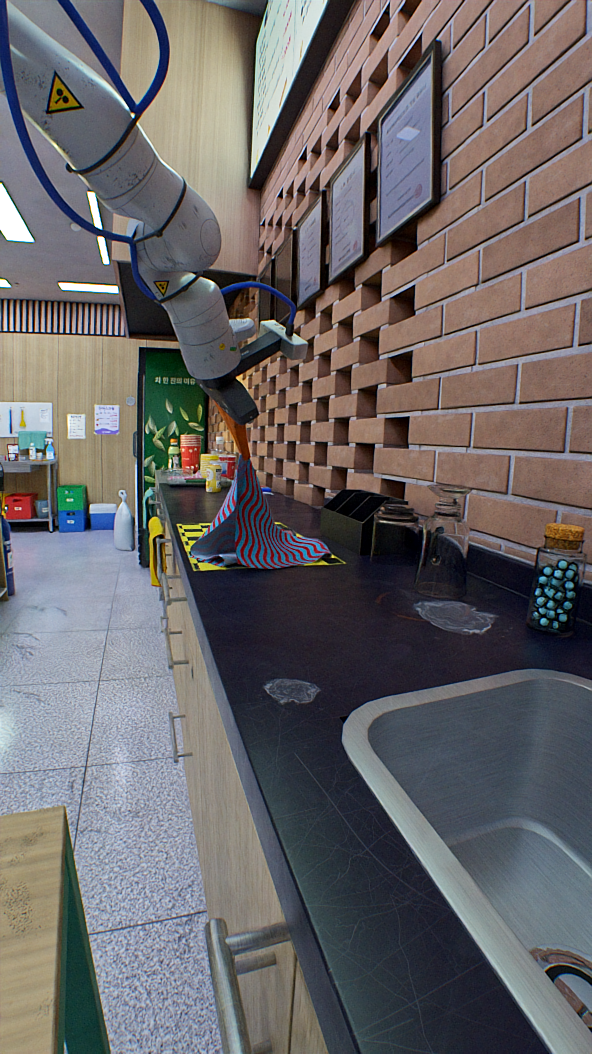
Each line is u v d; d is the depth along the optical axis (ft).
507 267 2.037
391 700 1.118
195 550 2.525
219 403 2.053
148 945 2.830
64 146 1.018
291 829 0.710
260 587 2.038
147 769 4.730
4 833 1.155
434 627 1.627
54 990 0.782
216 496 5.356
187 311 1.622
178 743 5.238
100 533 17.148
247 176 6.571
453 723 1.150
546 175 1.757
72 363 17.154
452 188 2.391
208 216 1.390
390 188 2.942
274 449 6.129
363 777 0.837
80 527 17.188
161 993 2.523
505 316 2.098
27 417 16.965
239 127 6.374
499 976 0.466
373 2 3.074
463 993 0.453
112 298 21.135
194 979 2.627
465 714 1.159
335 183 3.816
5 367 16.386
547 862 1.107
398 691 1.178
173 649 5.809
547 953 0.861
